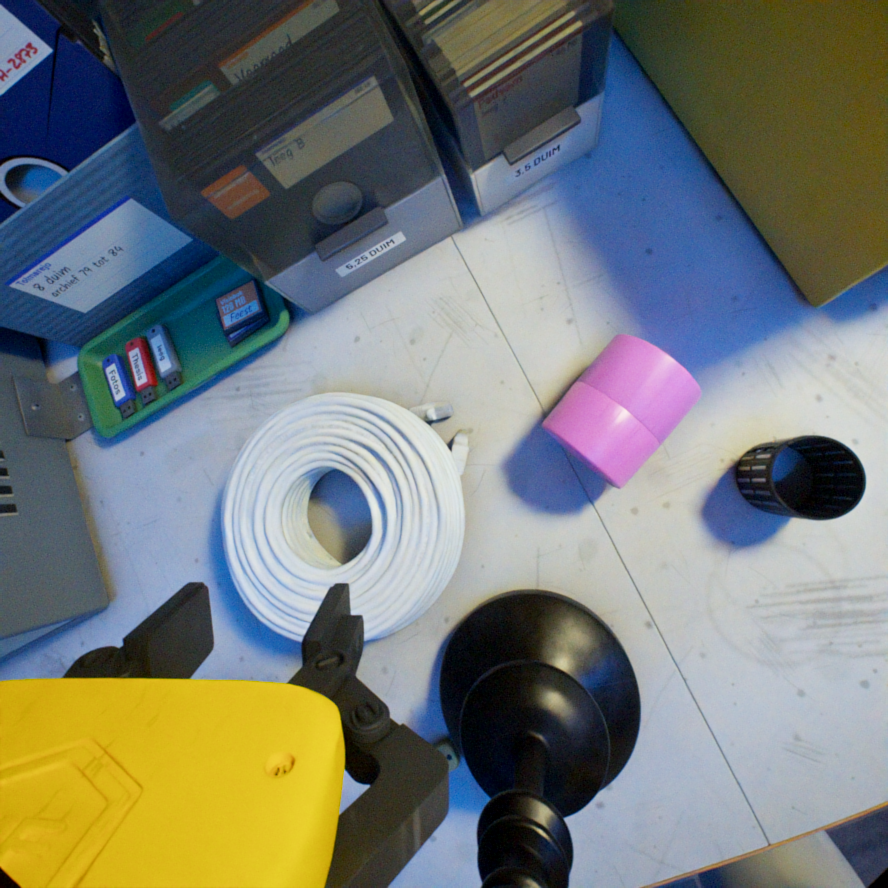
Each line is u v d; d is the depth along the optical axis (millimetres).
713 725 275
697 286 306
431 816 103
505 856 157
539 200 339
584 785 229
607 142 332
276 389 374
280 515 303
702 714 278
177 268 382
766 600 276
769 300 295
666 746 280
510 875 143
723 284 302
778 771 265
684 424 299
